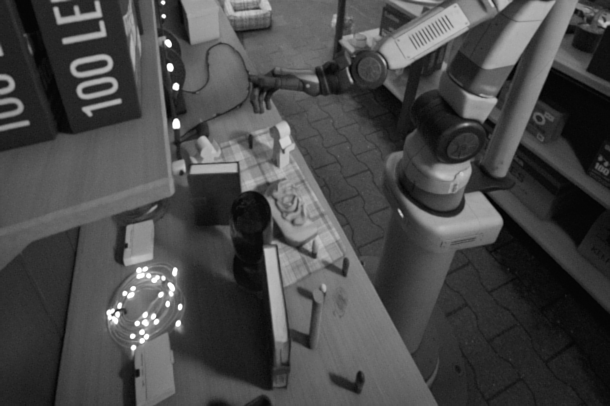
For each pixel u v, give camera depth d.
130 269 0.583
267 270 0.447
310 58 2.690
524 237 1.423
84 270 0.585
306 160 1.823
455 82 0.688
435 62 2.089
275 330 0.392
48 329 0.465
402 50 0.603
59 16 0.246
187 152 0.805
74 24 0.252
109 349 0.489
